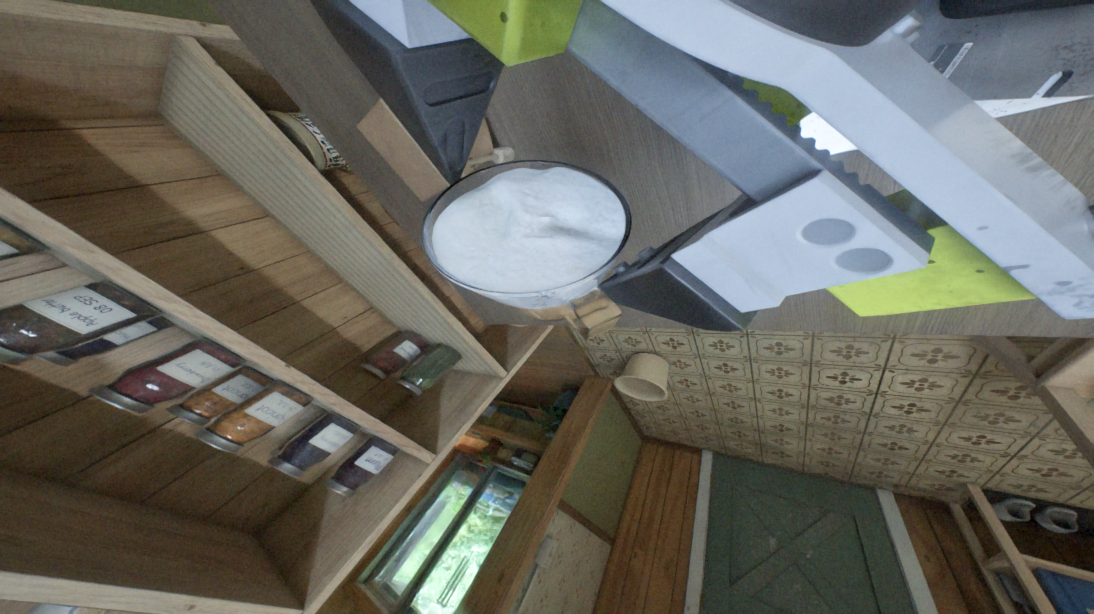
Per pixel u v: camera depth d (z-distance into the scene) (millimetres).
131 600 345
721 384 1697
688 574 1768
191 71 436
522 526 1418
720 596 1658
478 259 103
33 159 463
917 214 51
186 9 612
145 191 547
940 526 1635
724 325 65
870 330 353
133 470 518
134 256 533
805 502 1910
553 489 1533
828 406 1493
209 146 566
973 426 1247
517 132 344
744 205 59
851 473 1843
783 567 1686
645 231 373
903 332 340
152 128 558
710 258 57
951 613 1382
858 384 1319
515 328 1124
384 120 398
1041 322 281
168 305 381
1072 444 1133
